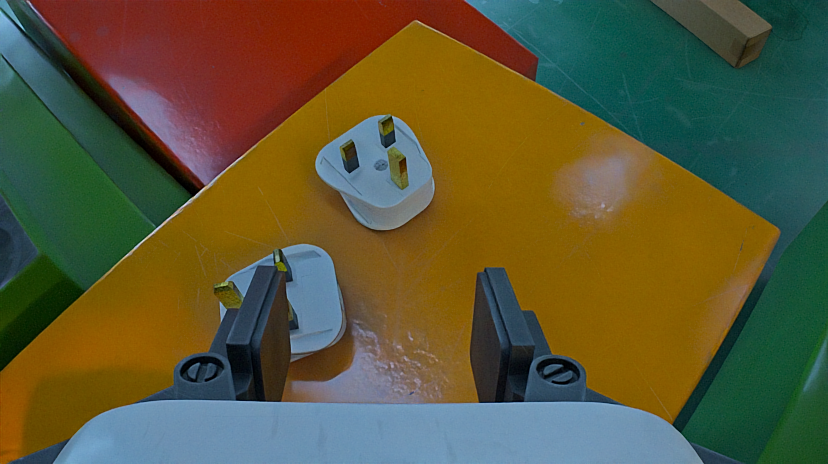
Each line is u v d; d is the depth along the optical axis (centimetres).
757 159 125.0
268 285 14.5
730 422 65.2
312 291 24.4
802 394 49.6
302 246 25.5
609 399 11.8
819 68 139.9
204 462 7.4
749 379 70.1
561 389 11.3
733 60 140.0
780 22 150.7
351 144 26.2
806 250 84.1
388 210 26.5
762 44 138.1
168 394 11.6
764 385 61.6
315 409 8.6
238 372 12.4
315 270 24.9
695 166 125.2
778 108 132.9
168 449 7.6
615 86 139.7
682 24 150.5
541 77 142.8
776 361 63.1
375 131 28.8
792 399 49.7
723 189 121.3
